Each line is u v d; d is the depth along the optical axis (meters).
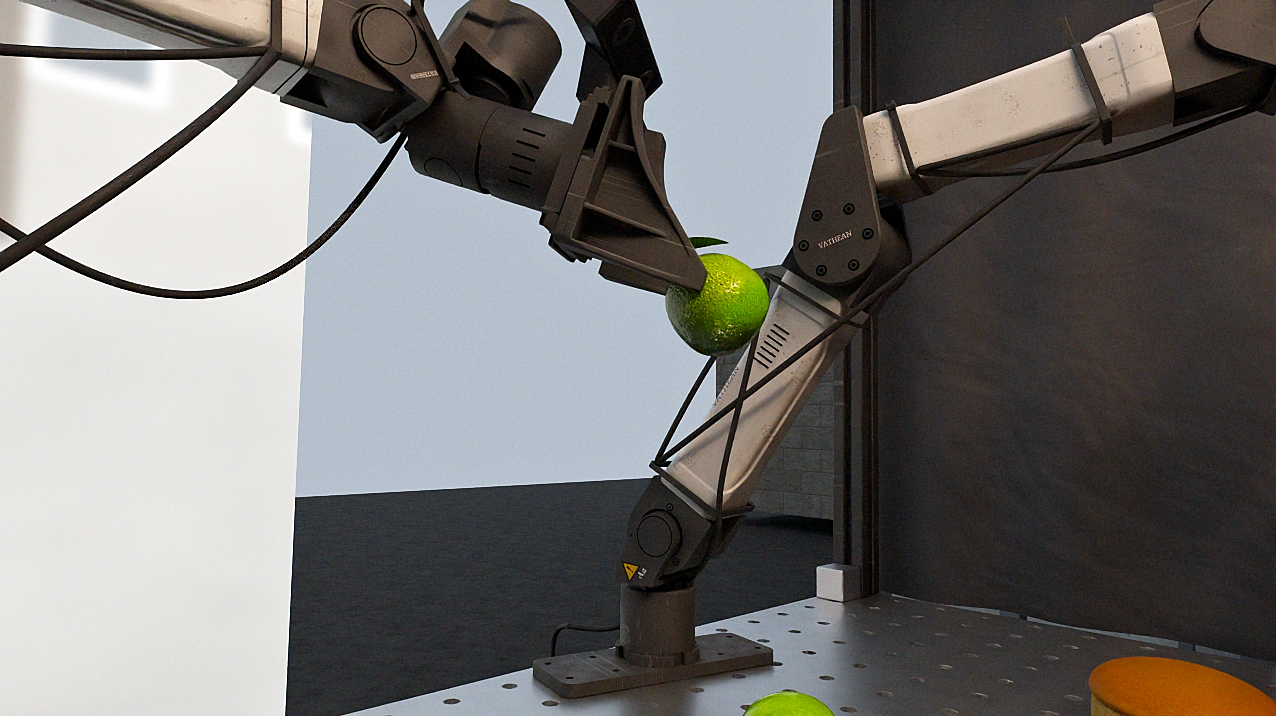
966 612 0.893
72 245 1.728
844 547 0.979
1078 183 0.863
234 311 1.948
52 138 1.712
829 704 0.595
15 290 1.658
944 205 0.965
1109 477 0.830
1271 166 0.746
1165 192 0.815
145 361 1.814
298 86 0.476
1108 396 0.835
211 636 1.884
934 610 0.900
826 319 0.585
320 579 5.519
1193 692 0.505
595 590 5.310
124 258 1.794
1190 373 0.790
